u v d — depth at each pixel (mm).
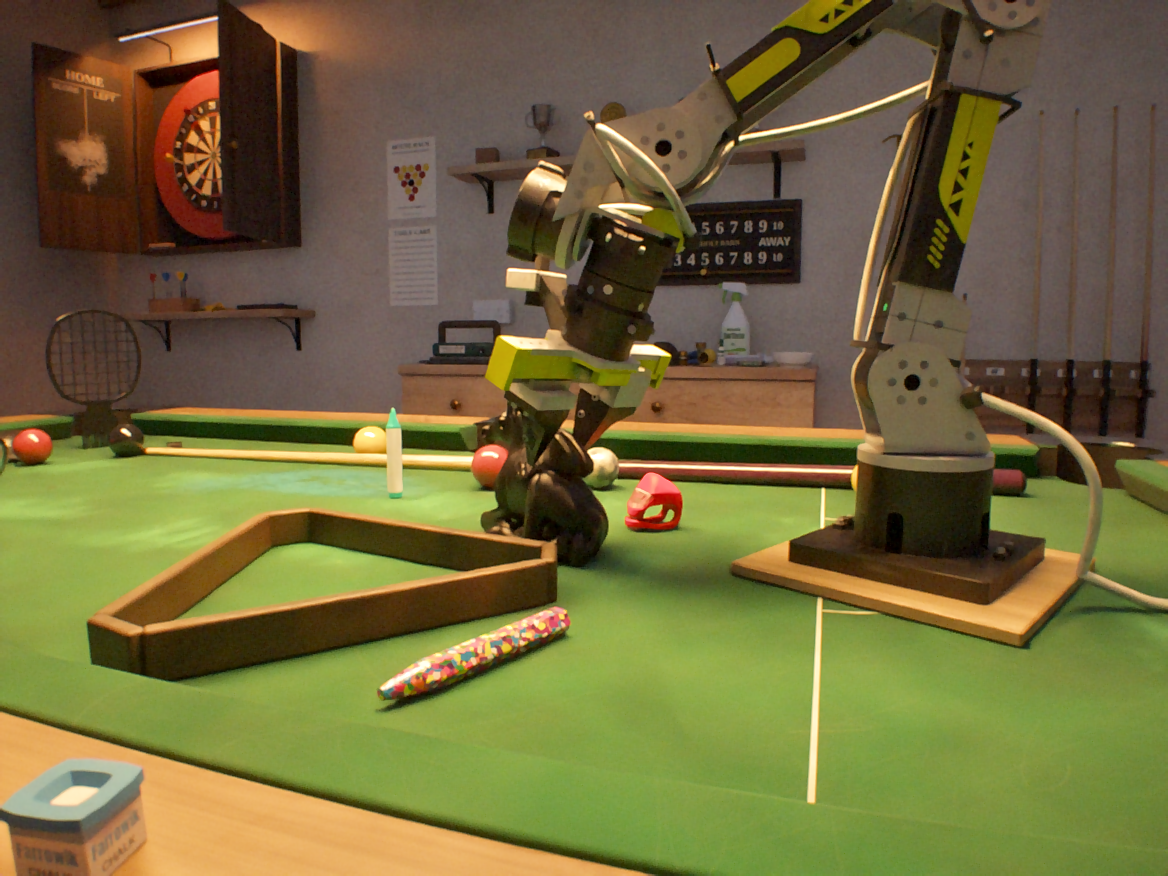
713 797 218
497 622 462
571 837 200
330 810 211
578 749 317
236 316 2899
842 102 2321
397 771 231
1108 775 287
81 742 243
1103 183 2122
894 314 505
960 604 456
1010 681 373
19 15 2800
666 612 479
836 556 522
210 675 384
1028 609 445
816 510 758
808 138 2366
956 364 502
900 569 489
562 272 2674
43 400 3009
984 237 2242
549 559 494
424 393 2428
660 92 2492
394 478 815
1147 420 2158
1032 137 2167
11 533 661
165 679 373
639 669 396
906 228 507
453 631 448
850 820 205
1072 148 2137
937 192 488
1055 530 668
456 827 207
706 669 395
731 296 2412
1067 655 402
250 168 2630
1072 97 2119
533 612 479
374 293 2921
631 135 512
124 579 537
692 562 585
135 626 372
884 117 2289
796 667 396
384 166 2844
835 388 2432
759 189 2432
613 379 565
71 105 2835
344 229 2930
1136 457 916
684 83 2465
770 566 539
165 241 3202
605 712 350
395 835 200
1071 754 304
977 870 183
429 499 816
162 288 3256
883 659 404
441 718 344
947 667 392
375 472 980
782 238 2409
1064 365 2164
